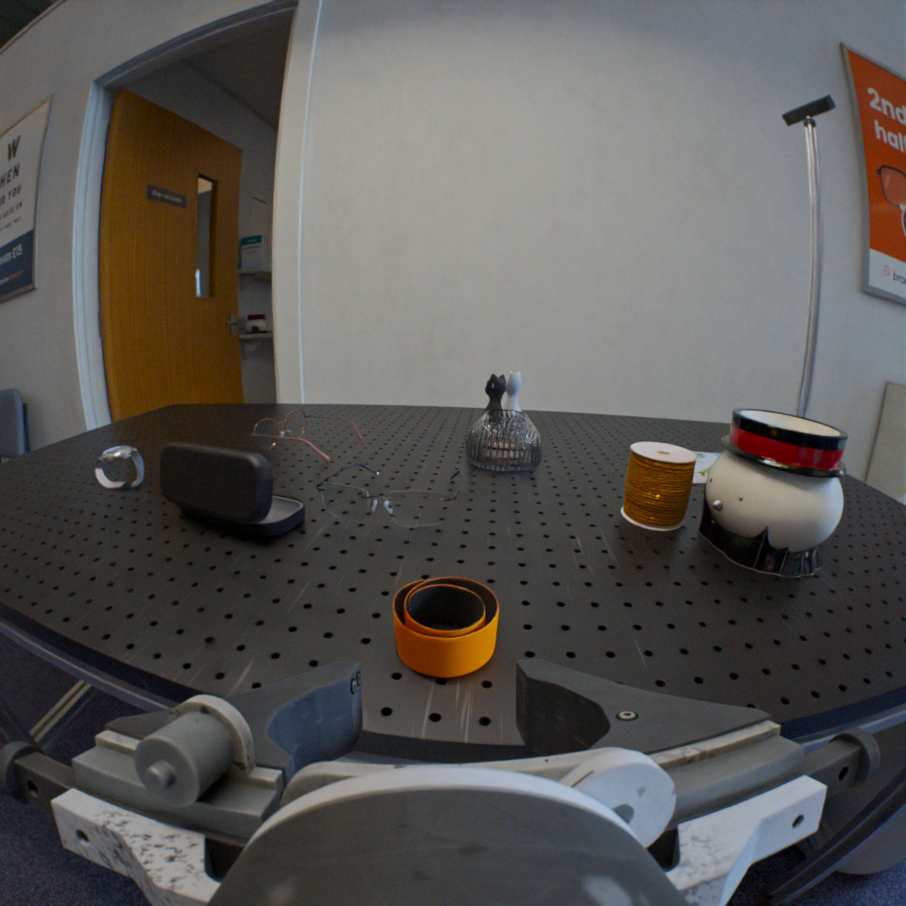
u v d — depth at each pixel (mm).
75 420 1219
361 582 296
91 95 811
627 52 720
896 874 291
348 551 338
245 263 2175
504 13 716
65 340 1121
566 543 359
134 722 60
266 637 229
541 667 125
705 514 365
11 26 1208
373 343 1038
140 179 1167
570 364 1006
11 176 904
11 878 260
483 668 217
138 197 1189
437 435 717
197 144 1413
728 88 710
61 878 324
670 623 247
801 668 187
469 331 1006
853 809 373
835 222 779
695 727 66
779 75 659
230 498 333
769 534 286
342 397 1090
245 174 2041
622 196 860
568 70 762
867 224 745
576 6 685
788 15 565
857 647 190
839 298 846
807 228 803
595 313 960
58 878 320
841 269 819
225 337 1958
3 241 1000
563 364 1008
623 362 989
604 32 707
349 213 938
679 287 913
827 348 896
